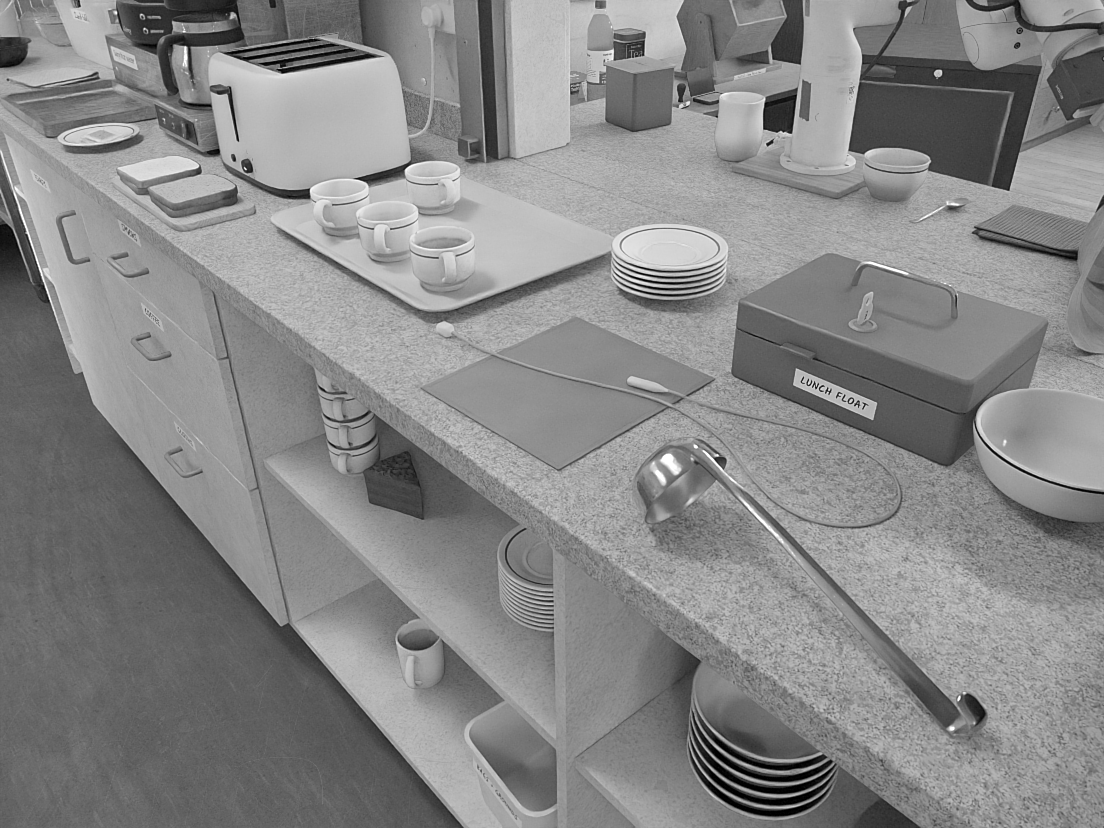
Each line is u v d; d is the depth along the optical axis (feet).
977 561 2.442
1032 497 2.491
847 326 2.943
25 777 5.333
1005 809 1.828
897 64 8.242
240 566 6.062
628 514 2.627
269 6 5.637
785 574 2.409
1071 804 1.835
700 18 9.655
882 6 4.659
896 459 2.838
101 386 7.522
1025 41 3.951
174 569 6.825
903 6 4.658
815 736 2.078
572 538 2.576
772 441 2.929
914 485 2.726
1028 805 1.834
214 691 5.850
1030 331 2.899
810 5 4.687
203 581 6.712
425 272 3.807
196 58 5.462
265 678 5.935
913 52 8.344
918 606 2.304
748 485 2.735
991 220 4.448
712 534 2.548
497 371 3.313
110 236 5.545
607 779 3.398
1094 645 2.188
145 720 5.665
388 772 5.332
